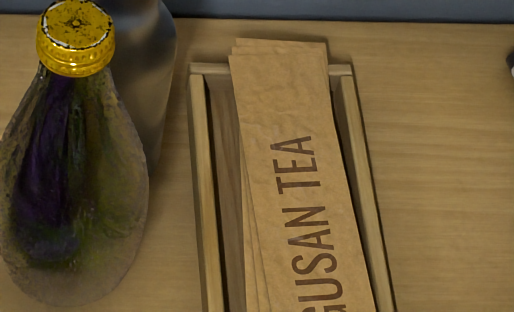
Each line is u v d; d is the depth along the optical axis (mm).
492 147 651
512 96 673
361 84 662
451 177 636
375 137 644
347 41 678
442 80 672
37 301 563
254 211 578
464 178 637
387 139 644
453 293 597
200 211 579
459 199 629
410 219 618
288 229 575
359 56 673
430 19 714
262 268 563
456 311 592
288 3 689
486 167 643
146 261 583
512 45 694
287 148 601
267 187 586
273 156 597
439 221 620
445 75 674
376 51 677
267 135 604
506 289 603
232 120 629
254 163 593
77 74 423
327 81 630
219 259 565
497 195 634
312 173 595
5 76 631
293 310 551
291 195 586
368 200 594
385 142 643
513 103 670
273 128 606
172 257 586
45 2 669
